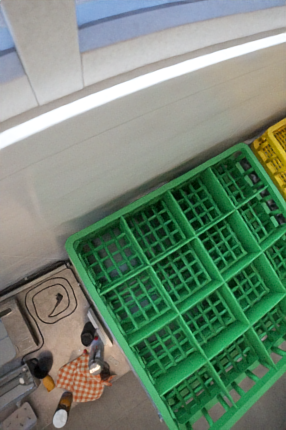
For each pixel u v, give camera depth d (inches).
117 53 7.54
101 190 17.39
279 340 21.51
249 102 17.56
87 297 50.42
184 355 20.42
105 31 7.23
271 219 25.92
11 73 6.25
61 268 48.20
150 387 16.34
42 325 46.88
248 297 24.62
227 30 9.35
